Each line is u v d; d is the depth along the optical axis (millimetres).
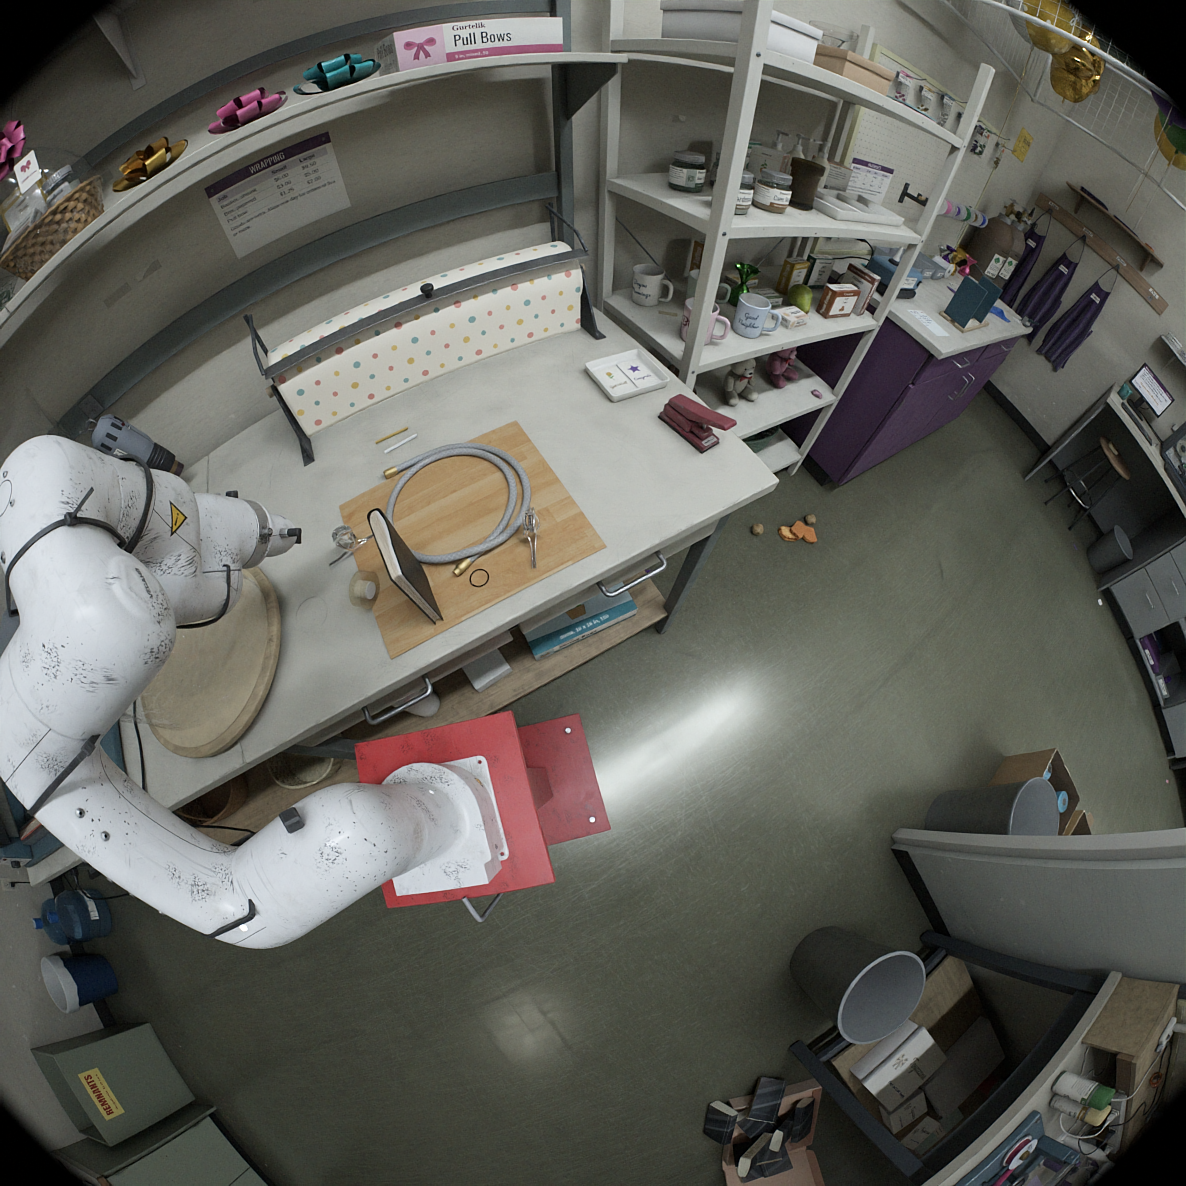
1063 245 1031
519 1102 858
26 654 91
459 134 496
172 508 218
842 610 1568
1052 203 888
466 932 1136
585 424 740
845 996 721
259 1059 800
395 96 370
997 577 1637
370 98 353
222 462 737
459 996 1039
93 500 129
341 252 574
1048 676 1428
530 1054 953
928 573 1638
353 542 631
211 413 705
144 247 333
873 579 1623
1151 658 1279
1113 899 340
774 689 1453
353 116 370
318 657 574
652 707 1434
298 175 418
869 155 744
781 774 1338
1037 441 2046
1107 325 1074
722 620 1553
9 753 82
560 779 1332
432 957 1093
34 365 300
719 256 610
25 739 89
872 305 1063
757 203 612
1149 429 1064
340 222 548
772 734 1392
